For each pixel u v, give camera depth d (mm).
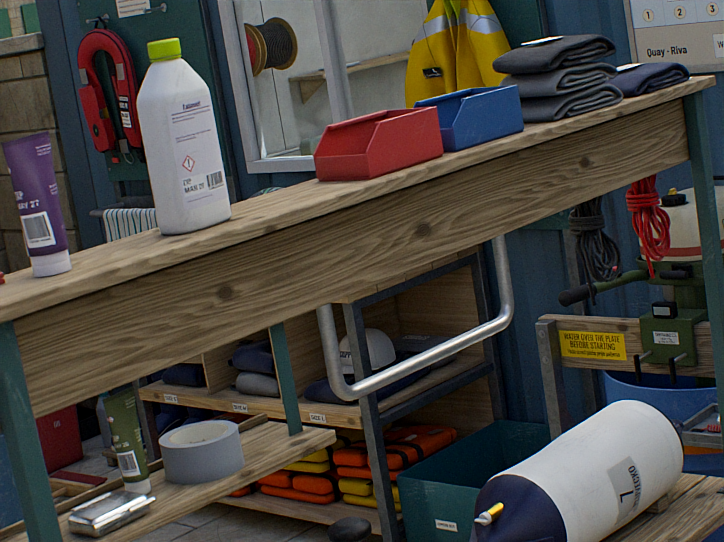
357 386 2036
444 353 2167
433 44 4278
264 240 1891
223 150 5284
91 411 6294
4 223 6481
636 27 4016
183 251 1727
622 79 2517
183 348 1794
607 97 2417
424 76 4328
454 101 2294
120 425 1788
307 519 4576
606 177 2468
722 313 2713
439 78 4346
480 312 4661
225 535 4786
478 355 4714
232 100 5277
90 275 1630
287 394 1948
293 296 1931
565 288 4488
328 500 4635
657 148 2589
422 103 2231
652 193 2635
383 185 1983
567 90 2327
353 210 2013
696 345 3438
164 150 1782
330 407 4417
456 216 2176
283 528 4767
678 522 2695
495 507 2475
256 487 4881
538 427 4559
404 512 4317
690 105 2641
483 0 4189
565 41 2387
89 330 1688
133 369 1737
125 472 1797
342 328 4718
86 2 5619
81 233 6106
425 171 2046
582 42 2356
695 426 3289
